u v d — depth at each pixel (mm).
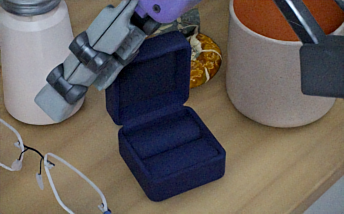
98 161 595
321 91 399
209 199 569
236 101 616
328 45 394
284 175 584
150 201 568
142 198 570
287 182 580
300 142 607
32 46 572
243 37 574
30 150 603
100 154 599
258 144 606
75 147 604
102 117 626
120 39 426
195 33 663
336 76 393
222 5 724
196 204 566
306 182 580
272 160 595
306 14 402
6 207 565
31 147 605
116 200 569
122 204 566
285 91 585
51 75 447
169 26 661
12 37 572
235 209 563
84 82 446
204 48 653
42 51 576
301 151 601
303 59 398
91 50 430
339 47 390
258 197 570
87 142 608
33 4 555
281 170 588
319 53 393
